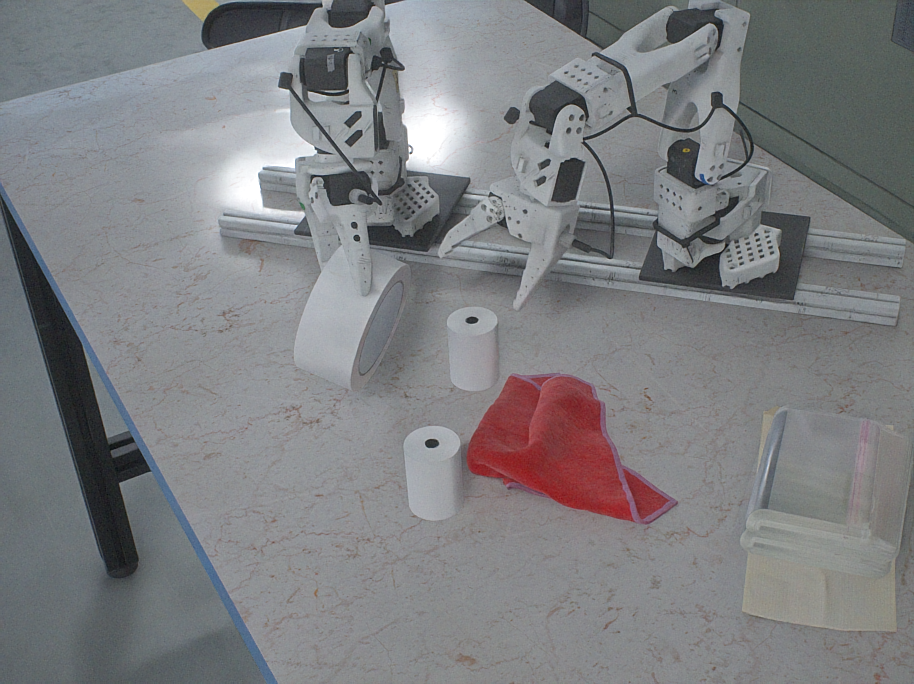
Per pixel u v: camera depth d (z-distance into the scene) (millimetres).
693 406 1096
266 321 1223
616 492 1002
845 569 933
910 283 1221
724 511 996
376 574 962
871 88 2538
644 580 945
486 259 1262
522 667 888
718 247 1189
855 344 1152
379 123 1191
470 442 1028
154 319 1234
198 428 1104
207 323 1225
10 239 1686
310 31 1060
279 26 3316
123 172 1464
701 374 1129
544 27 1720
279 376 1156
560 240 1036
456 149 1469
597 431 1070
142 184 1440
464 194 1349
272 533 1001
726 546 967
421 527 998
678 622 912
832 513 934
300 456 1070
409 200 1298
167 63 1688
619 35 3268
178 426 1108
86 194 1428
